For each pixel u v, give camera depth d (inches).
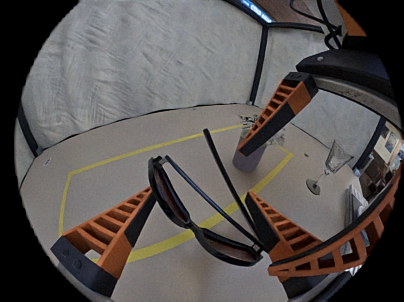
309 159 14.47
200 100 28.75
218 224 6.90
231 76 28.31
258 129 3.14
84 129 13.70
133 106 18.60
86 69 9.01
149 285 2.61
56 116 8.03
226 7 13.56
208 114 23.67
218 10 13.76
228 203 8.38
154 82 19.38
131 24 8.81
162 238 5.53
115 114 17.50
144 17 9.13
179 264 4.29
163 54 16.81
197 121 20.15
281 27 16.72
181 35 15.40
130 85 16.02
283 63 23.68
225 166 11.81
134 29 9.80
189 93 24.52
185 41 16.46
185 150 13.23
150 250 4.63
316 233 5.20
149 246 4.84
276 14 32.82
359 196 5.43
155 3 7.85
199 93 27.26
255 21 18.95
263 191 9.48
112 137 13.60
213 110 26.31
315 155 15.77
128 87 16.06
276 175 11.25
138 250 4.38
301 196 8.82
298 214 7.20
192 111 24.30
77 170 7.48
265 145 9.30
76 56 5.99
